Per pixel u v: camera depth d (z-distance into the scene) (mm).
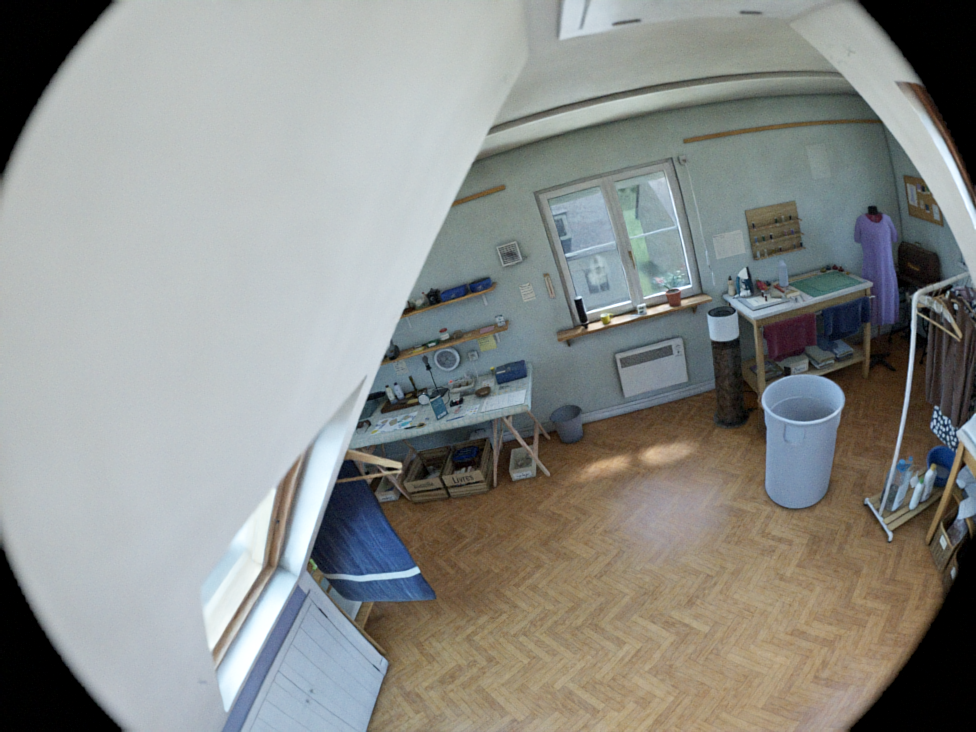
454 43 461
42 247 108
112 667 224
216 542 505
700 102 2641
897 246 2831
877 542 1562
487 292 3673
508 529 3056
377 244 674
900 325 3123
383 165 506
